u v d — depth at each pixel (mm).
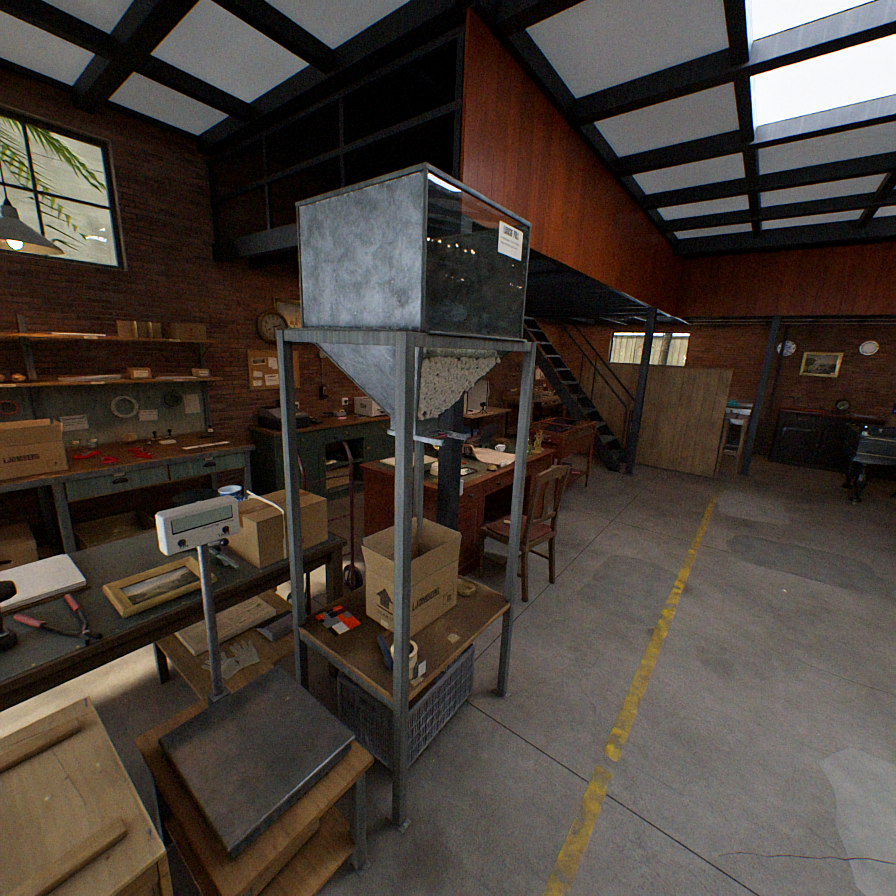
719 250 5472
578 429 4816
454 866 1414
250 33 2230
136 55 2263
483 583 3134
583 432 5281
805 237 4941
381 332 1169
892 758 1873
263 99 2782
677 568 3482
